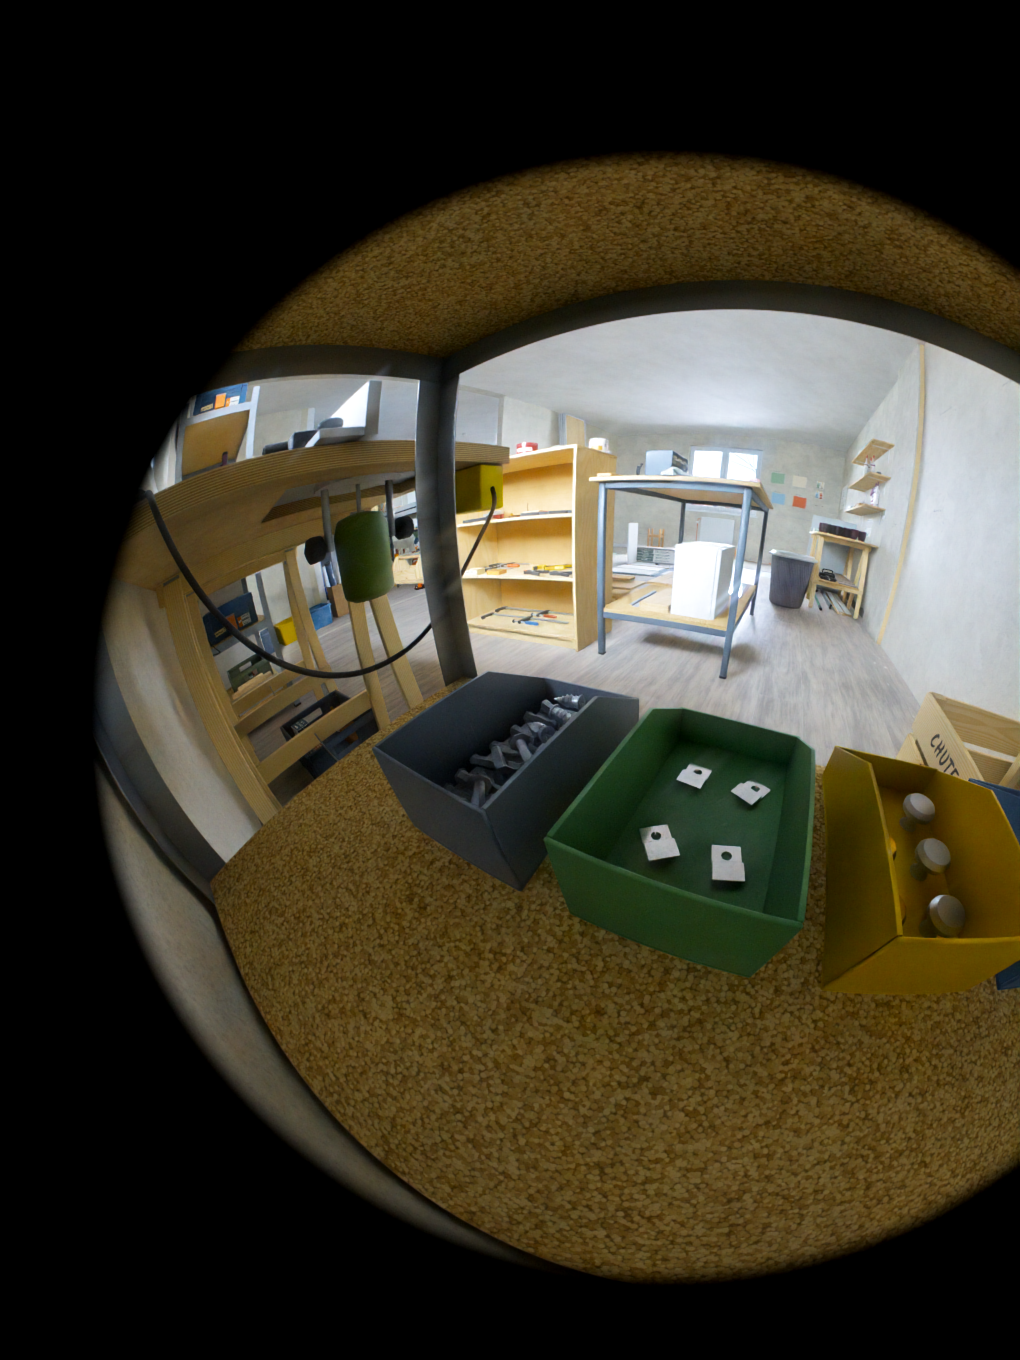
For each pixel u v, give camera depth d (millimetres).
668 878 189
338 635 1957
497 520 1410
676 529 6151
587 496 1329
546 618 1901
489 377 2091
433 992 110
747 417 3703
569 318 141
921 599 1578
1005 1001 90
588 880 131
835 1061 95
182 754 139
